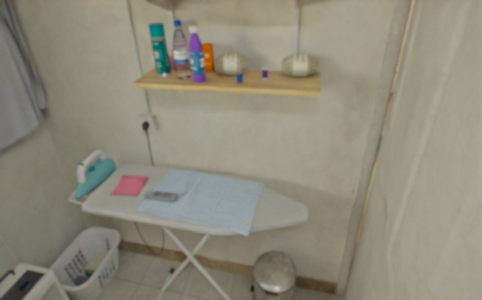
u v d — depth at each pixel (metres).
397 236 0.818
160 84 1.172
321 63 1.191
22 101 1.496
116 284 1.981
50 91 1.646
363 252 1.360
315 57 1.132
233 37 1.232
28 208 1.714
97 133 1.710
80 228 2.141
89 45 1.433
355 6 1.063
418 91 0.794
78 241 2.025
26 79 1.500
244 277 1.977
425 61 0.768
